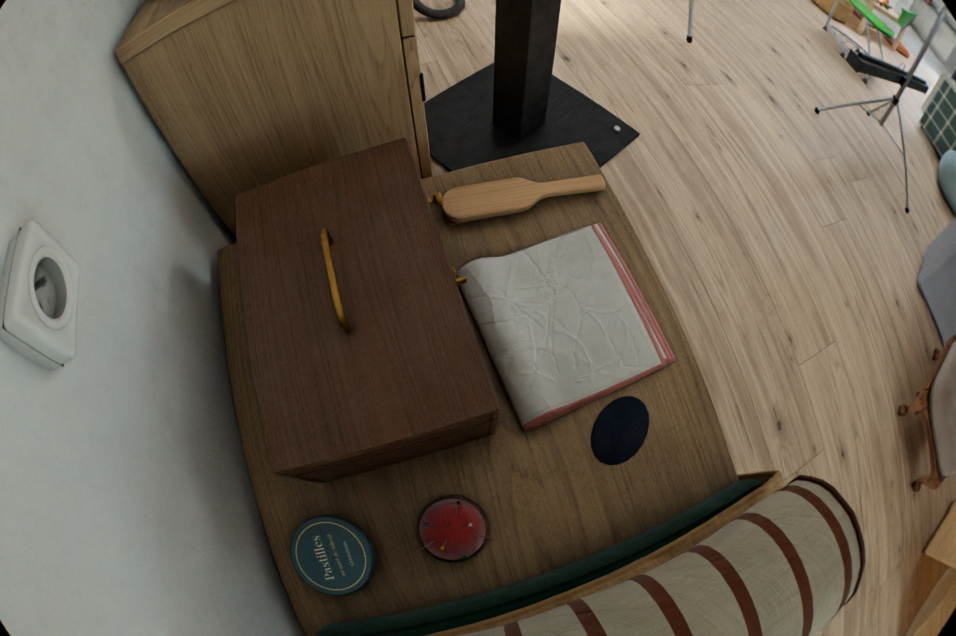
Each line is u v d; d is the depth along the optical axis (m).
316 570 0.420
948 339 0.916
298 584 0.441
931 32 0.542
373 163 0.477
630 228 0.602
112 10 0.279
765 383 0.968
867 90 1.532
